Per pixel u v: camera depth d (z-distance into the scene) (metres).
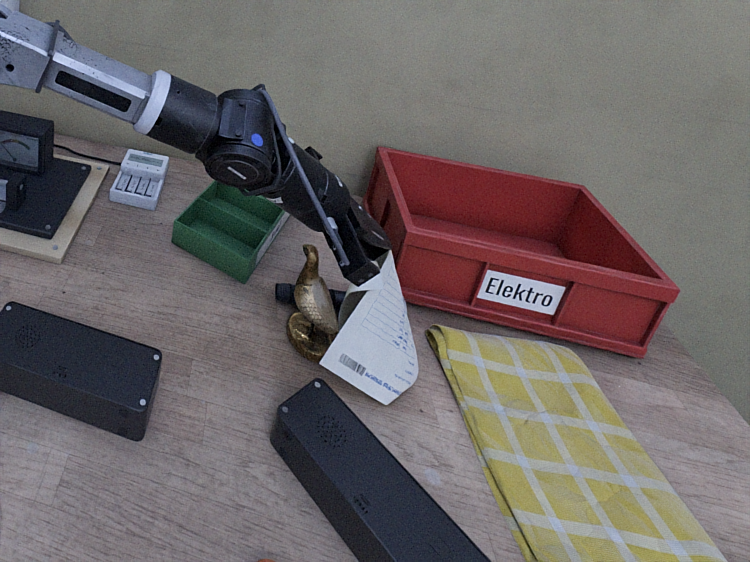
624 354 0.640
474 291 0.651
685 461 0.526
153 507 0.451
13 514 0.438
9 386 0.526
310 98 0.869
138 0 0.883
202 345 0.600
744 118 0.733
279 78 0.870
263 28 0.849
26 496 0.451
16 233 0.724
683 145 0.762
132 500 0.455
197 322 0.629
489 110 0.809
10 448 0.484
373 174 0.825
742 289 0.807
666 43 0.726
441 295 0.667
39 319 0.567
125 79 0.434
